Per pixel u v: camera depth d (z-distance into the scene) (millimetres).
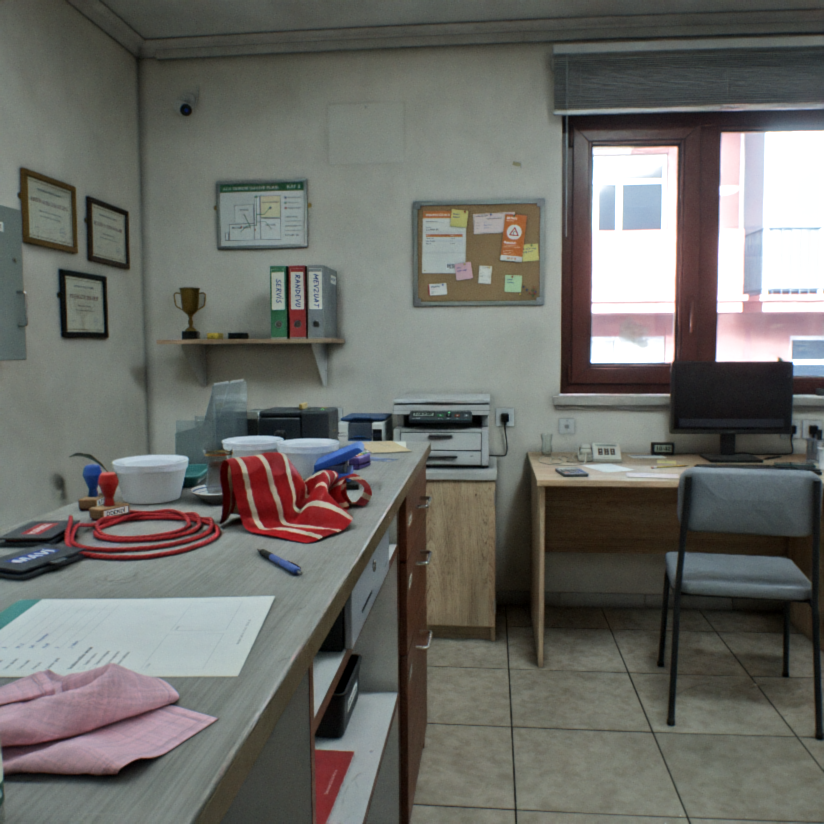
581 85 3335
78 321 3092
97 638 760
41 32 2822
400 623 1769
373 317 3595
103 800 487
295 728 902
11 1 2638
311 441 1759
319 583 938
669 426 3316
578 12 3285
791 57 3233
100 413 3286
